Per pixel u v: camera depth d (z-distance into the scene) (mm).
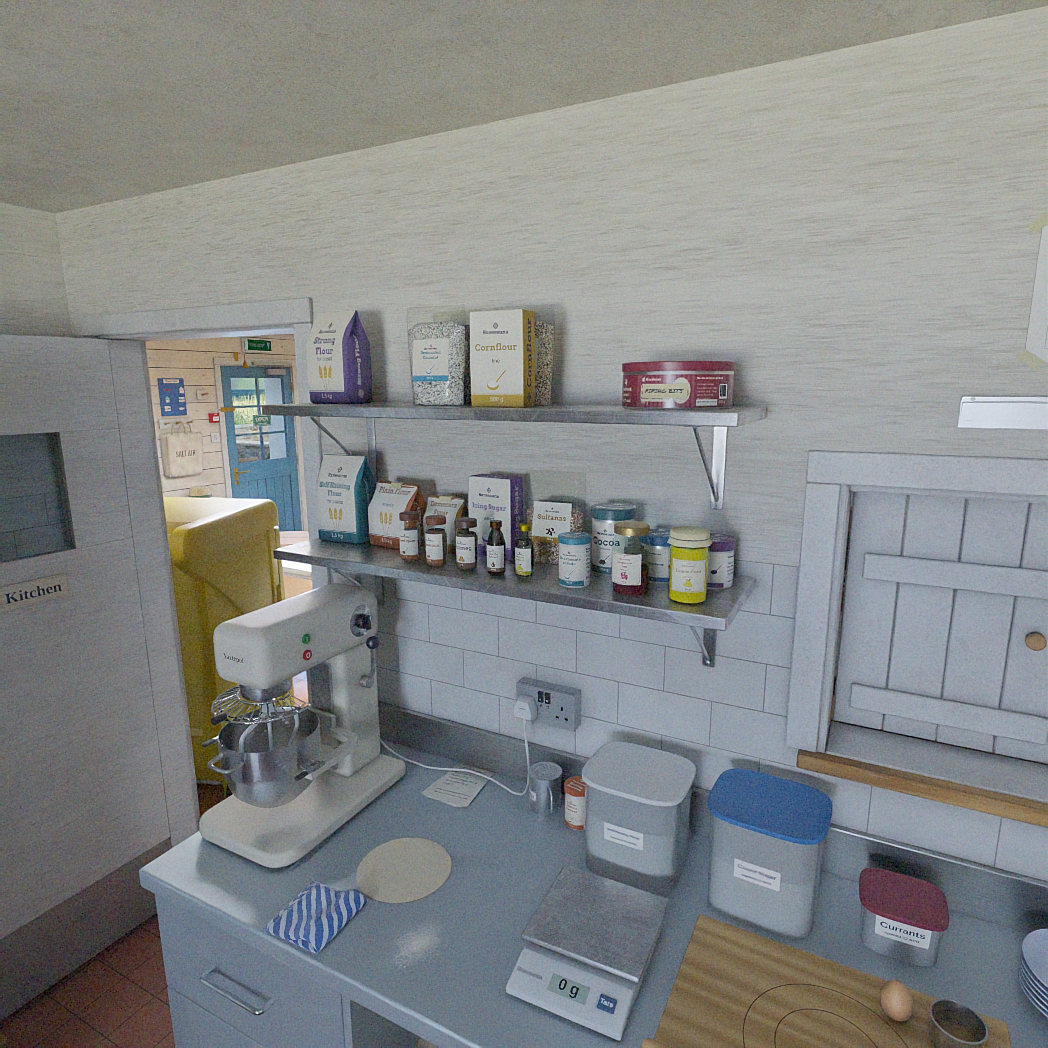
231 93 1232
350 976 1093
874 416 1150
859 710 1374
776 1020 995
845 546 1287
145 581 2245
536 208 1363
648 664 1429
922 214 1068
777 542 1262
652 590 1212
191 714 2900
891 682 1336
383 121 1367
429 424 1580
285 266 1697
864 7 958
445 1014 1027
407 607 1712
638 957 1060
